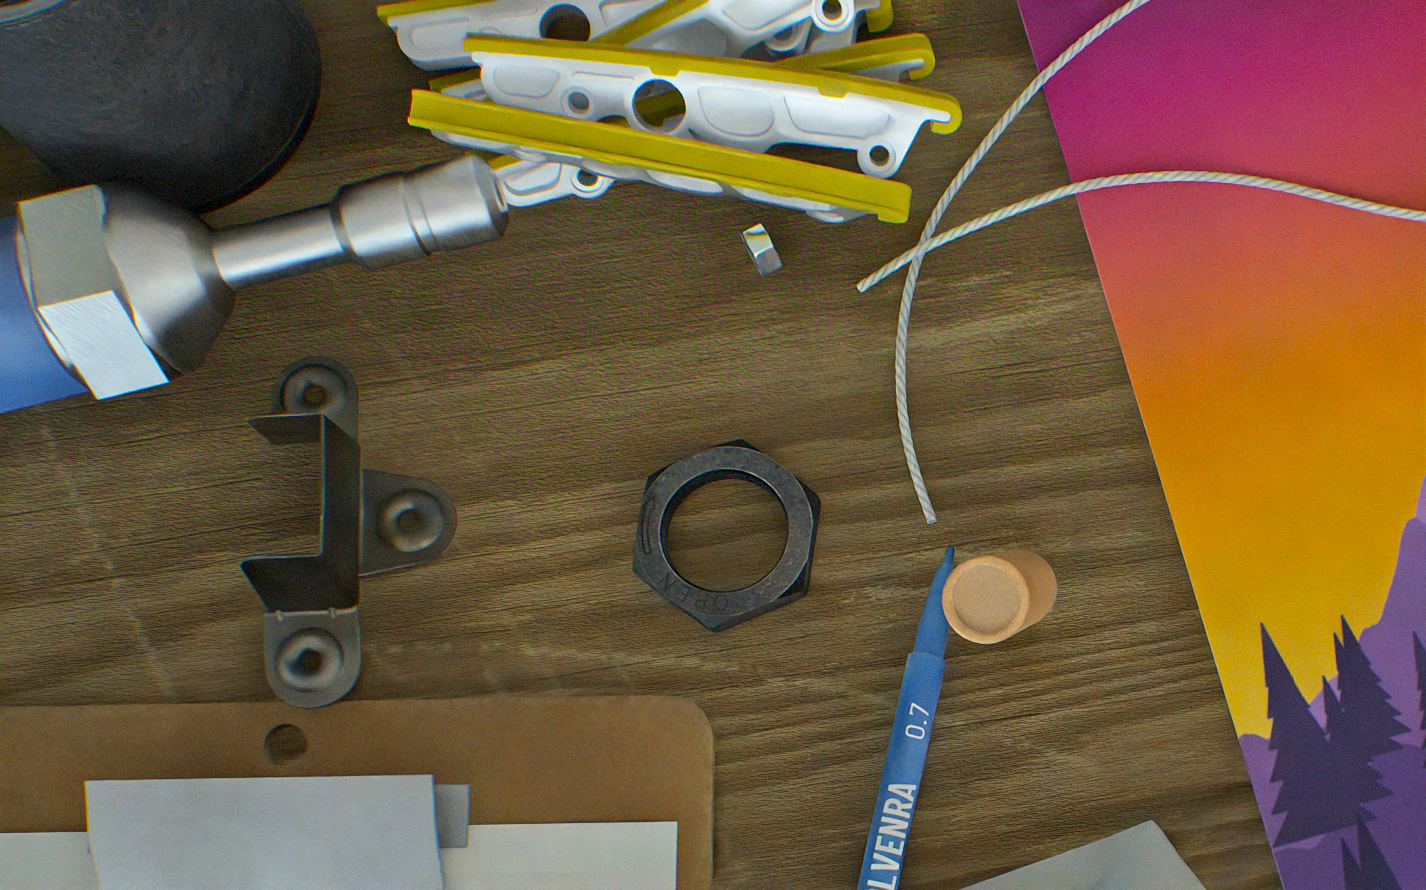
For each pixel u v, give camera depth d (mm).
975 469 557
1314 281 562
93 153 532
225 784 521
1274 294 561
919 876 536
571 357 564
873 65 554
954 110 551
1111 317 565
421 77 580
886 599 550
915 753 533
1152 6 578
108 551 554
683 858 533
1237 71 574
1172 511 549
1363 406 555
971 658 547
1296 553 547
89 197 518
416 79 580
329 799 522
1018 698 545
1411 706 539
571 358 564
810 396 561
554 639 548
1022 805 539
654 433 559
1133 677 546
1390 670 540
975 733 543
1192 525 548
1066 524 554
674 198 573
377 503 554
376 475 556
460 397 562
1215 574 546
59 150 533
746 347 564
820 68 552
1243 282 562
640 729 540
